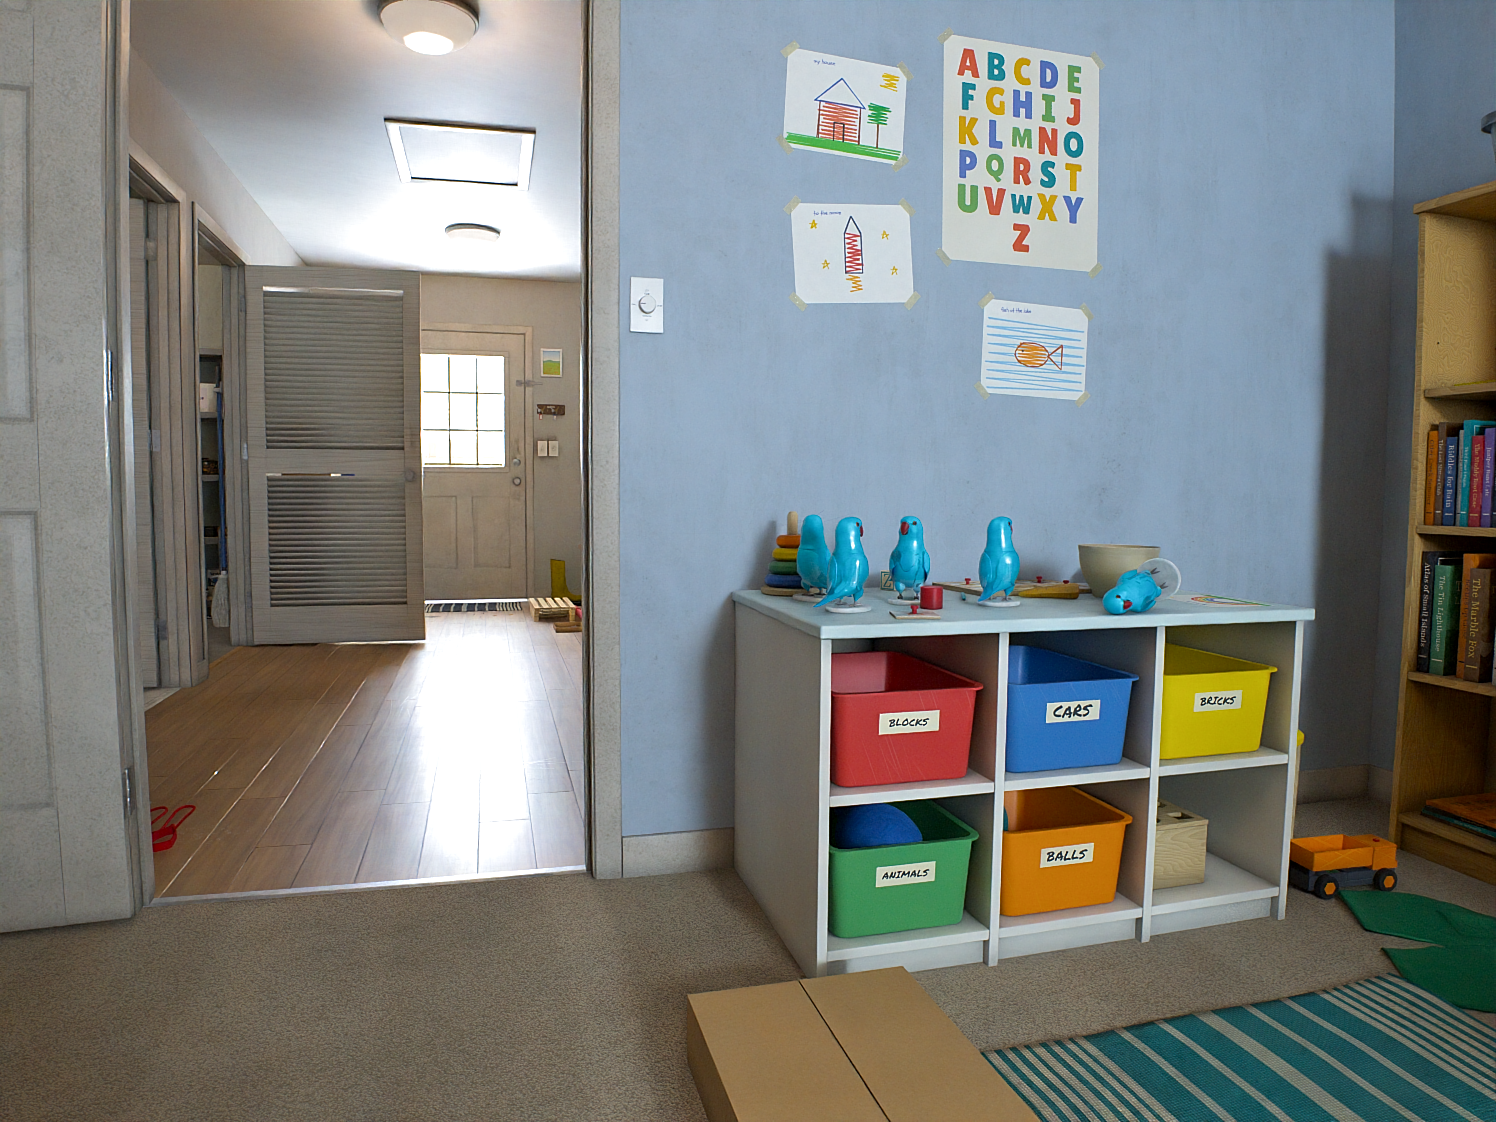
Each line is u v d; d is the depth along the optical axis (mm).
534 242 6120
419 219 5577
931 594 1741
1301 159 2410
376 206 5309
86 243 1673
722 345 2047
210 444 6712
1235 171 2359
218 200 4442
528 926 1819
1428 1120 1203
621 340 1991
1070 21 2209
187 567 3965
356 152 4445
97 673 1728
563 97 3843
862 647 2156
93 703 1729
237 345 4974
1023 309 2228
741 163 2029
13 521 1665
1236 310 2387
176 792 2586
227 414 4995
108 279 1732
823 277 2095
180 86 3653
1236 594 2448
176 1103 1247
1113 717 1732
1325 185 2436
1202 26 2305
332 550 5146
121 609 1793
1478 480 2015
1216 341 2377
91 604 1717
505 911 1884
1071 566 2311
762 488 2094
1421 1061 1337
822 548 1876
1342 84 2431
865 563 1702
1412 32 2415
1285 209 2407
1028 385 2245
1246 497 2435
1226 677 1789
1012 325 2223
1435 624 2121
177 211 3850
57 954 1646
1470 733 2234
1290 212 2412
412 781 2733
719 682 2100
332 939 1746
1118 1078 1323
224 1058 1357
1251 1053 1375
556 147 4414
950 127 2148
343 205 5280
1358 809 2492
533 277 7125
